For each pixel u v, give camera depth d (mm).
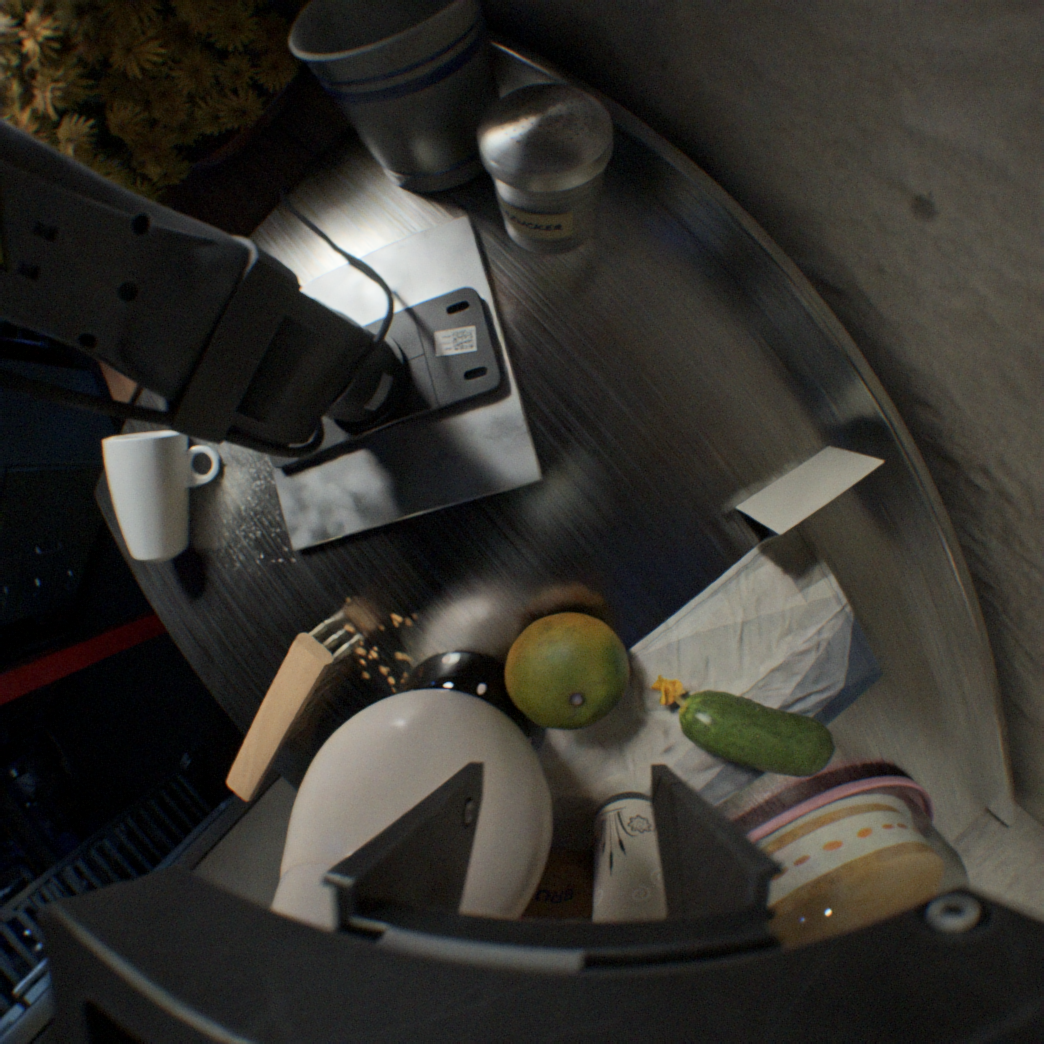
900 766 268
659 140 188
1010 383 117
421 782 149
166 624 328
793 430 247
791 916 207
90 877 653
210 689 331
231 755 1424
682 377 251
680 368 250
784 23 81
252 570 304
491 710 219
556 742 294
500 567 281
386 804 138
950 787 264
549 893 253
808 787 280
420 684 274
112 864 869
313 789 150
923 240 118
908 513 227
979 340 123
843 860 216
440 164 215
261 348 117
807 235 187
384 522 275
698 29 114
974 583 223
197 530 307
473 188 246
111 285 72
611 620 277
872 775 272
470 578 284
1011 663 205
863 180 123
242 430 140
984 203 76
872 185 121
